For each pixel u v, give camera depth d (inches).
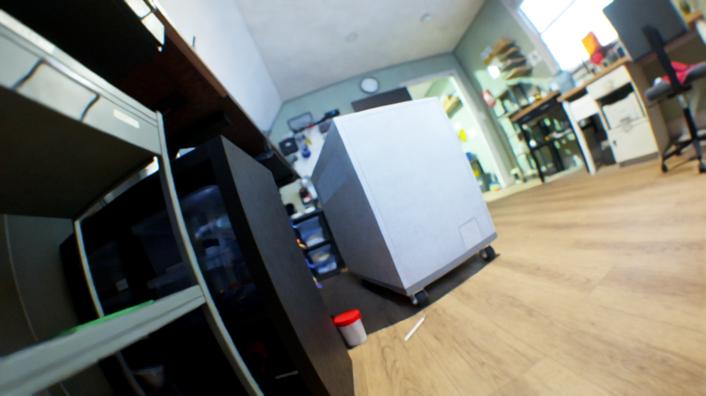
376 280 51.65
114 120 9.38
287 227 30.44
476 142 162.89
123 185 36.78
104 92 8.54
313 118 131.94
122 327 6.39
